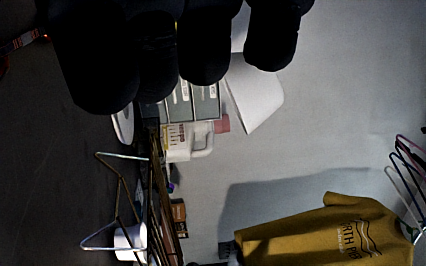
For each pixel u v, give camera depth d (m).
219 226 1.899
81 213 0.453
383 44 1.274
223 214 1.832
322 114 1.471
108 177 0.626
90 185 0.513
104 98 0.088
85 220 0.465
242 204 1.794
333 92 1.403
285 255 1.188
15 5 0.299
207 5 0.138
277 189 1.748
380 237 1.186
